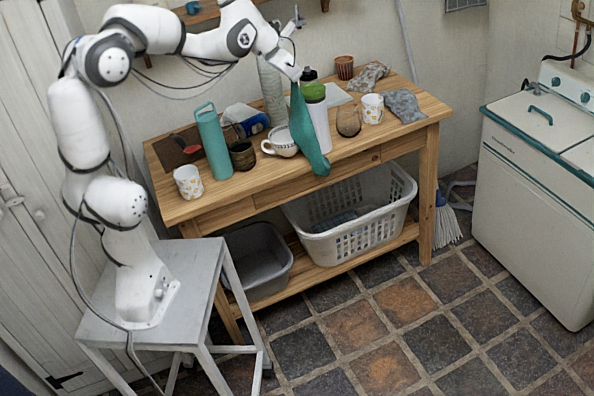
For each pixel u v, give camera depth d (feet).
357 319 6.685
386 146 5.525
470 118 8.311
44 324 5.154
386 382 5.824
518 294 6.493
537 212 5.610
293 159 5.141
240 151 5.195
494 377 5.571
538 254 5.858
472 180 8.632
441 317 6.456
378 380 5.867
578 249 5.074
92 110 3.105
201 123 4.580
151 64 5.438
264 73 5.282
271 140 5.001
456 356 5.927
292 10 5.877
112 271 4.431
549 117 5.364
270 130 5.692
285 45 6.112
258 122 5.543
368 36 6.537
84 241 4.798
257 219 7.550
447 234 7.322
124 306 3.781
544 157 5.162
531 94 6.015
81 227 4.694
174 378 5.626
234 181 4.996
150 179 6.370
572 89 5.642
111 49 2.887
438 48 7.151
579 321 5.473
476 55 7.551
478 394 5.437
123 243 3.601
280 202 5.329
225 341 6.724
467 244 7.445
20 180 4.137
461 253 7.321
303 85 4.823
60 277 4.906
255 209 5.242
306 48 6.259
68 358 5.602
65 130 3.022
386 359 6.092
